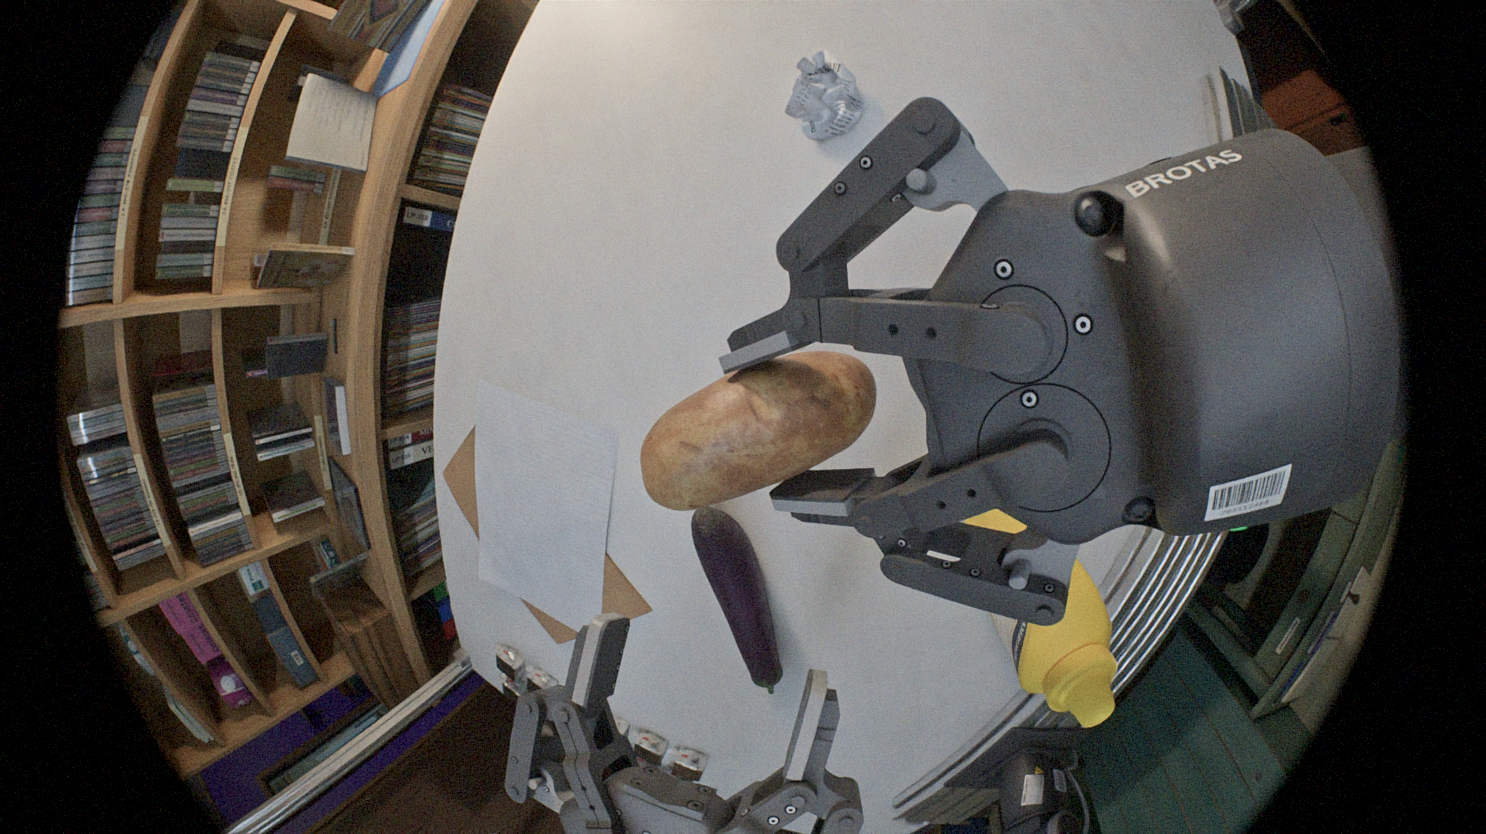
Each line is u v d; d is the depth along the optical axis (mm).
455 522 455
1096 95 175
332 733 938
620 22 284
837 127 243
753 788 95
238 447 325
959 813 258
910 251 253
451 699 1151
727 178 282
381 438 423
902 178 70
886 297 87
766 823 73
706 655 357
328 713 1035
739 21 255
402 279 587
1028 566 76
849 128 250
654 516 345
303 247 248
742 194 281
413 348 481
